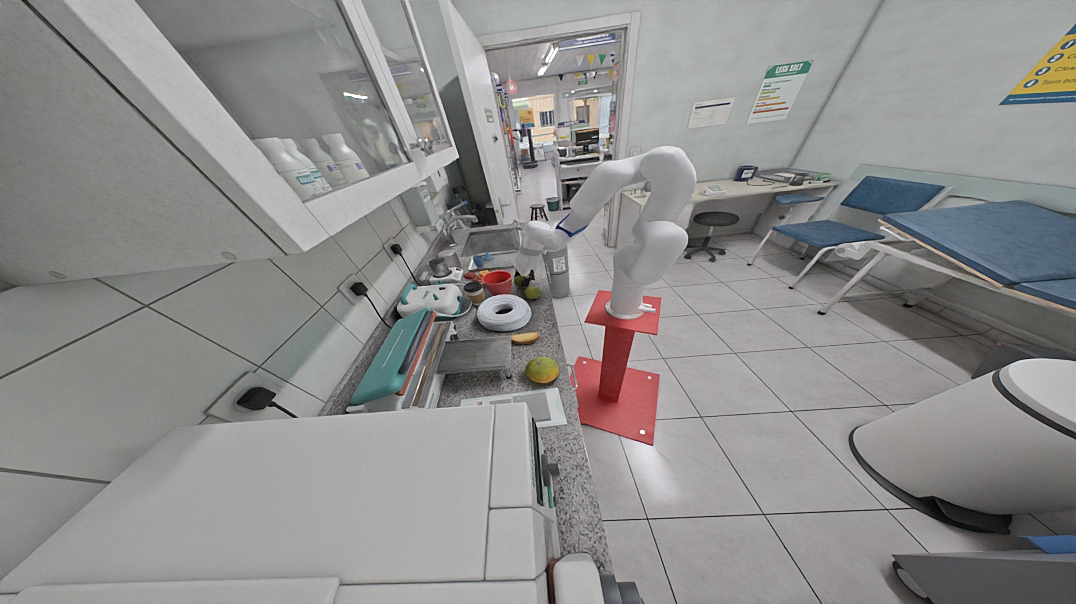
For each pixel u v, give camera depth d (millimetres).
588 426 1304
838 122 1982
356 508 223
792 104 2040
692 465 1114
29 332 270
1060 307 920
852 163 1940
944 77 1470
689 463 1122
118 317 328
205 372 401
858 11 1686
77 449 286
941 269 1193
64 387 284
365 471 247
